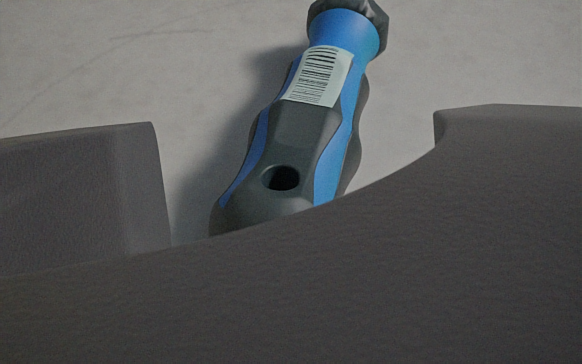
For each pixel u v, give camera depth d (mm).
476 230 53
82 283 52
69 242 100
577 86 262
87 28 283
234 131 252
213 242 56
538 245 50
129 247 111
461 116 89
